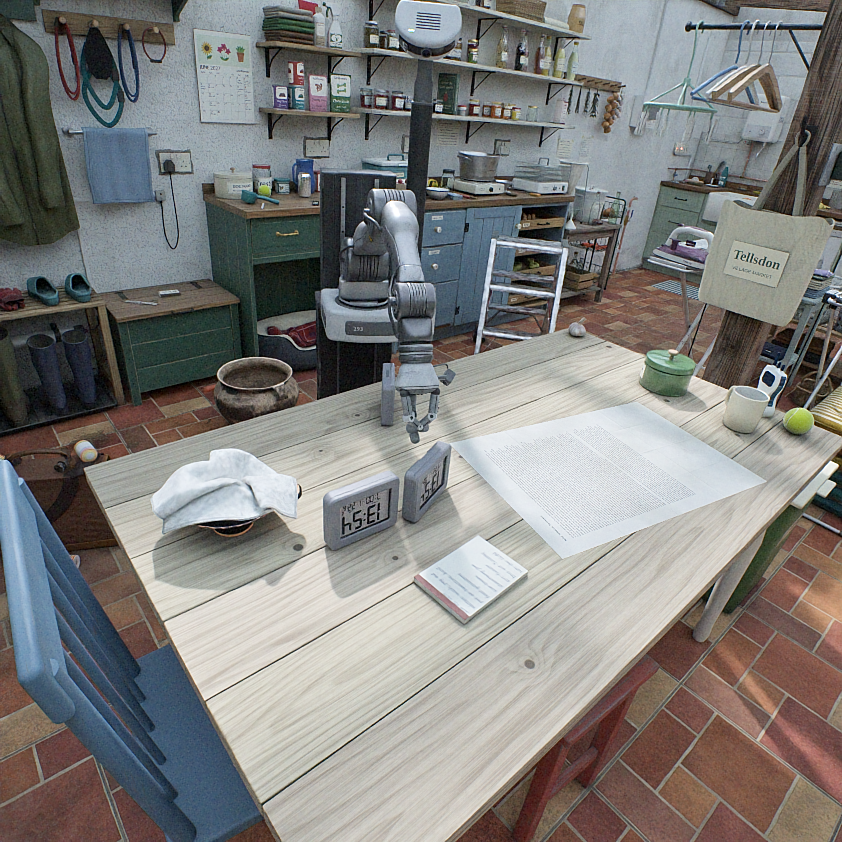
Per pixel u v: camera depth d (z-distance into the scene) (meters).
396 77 3.224
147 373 2.641
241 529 0.892
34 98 2.072
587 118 4.464
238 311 2.875
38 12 2.095
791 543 2.162
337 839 0.531
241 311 2.844
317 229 2.779
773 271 1.567
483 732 0.639
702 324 4.502
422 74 1.250
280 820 0.542
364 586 0.819
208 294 2.778
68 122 2.317
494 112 3.587
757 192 5.359
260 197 2.639
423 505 0.967
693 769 1.361
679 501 1.065
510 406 1.350
